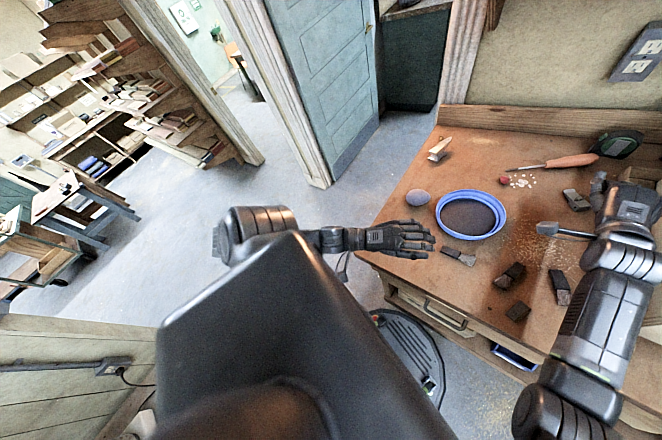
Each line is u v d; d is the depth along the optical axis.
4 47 3.248
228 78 5.793
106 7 1.574
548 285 0.480
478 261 0.553
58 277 2.898
